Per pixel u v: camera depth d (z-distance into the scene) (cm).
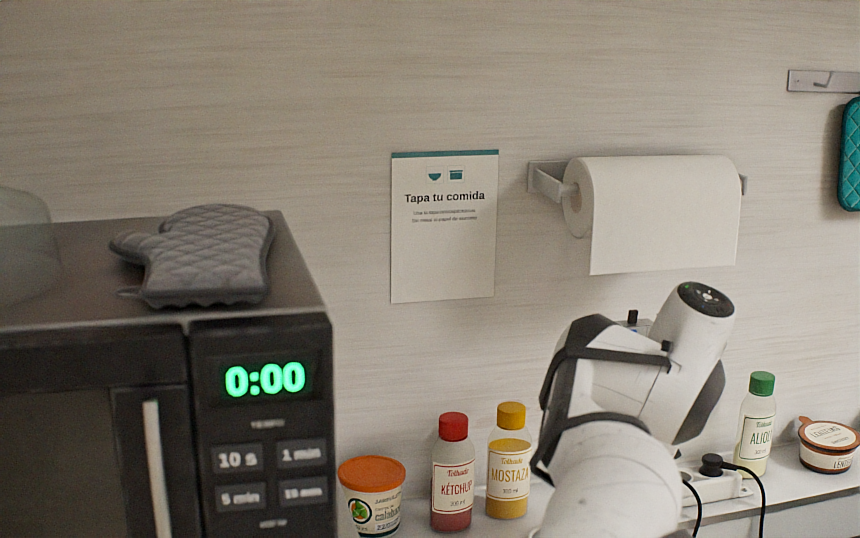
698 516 143.1
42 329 76.5
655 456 84.2
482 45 133.0
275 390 79.4
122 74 121.9
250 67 125.9
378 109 131.9
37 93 119.6
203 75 124.7
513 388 149.4
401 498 149.7
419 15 129.6
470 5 130.9
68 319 77.7
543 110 137.9
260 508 82.2
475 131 136.3
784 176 151.3
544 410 100.2
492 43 133.2
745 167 148.9
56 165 122.9
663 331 110.0
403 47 130.3
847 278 160.4
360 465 140.8
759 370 160.8
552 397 96.0
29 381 73.9
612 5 136.0
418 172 135.7
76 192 124.6
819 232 156.1
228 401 78.6
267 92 127.5
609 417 89.5
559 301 147.1
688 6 138.9
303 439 81.2
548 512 79.9
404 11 128.9
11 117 119.5
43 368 74.0
